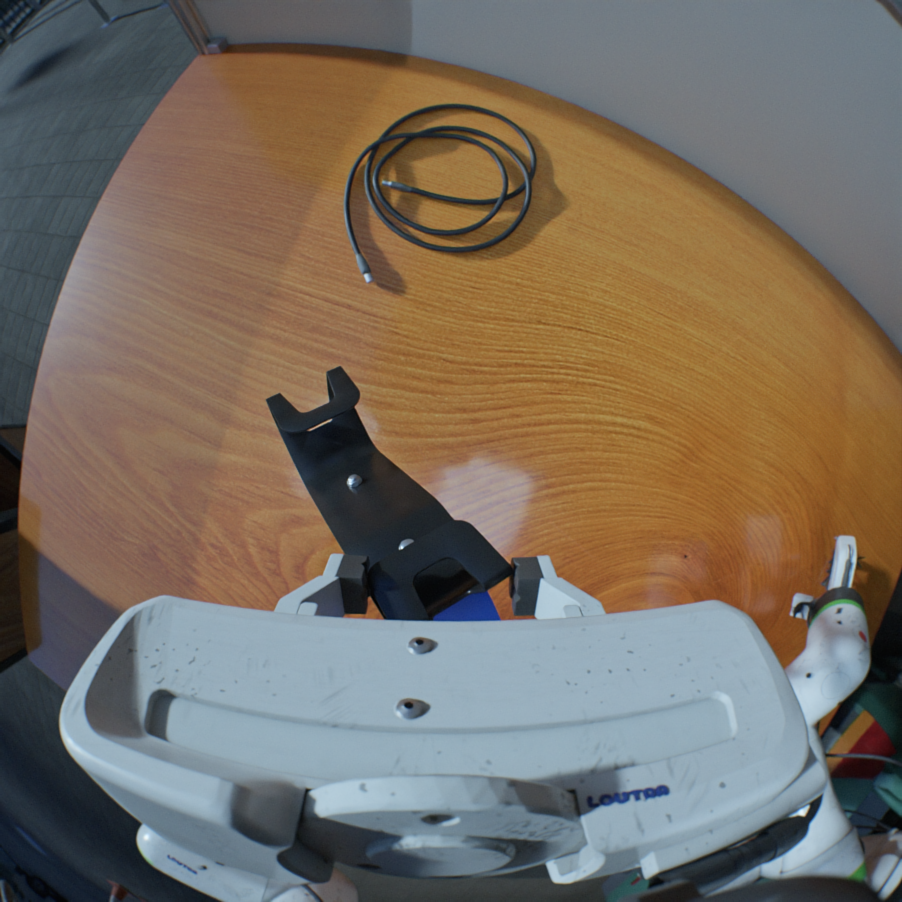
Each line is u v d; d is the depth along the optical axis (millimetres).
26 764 1329
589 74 424
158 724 72
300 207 495
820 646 352
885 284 451
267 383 510
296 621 112
